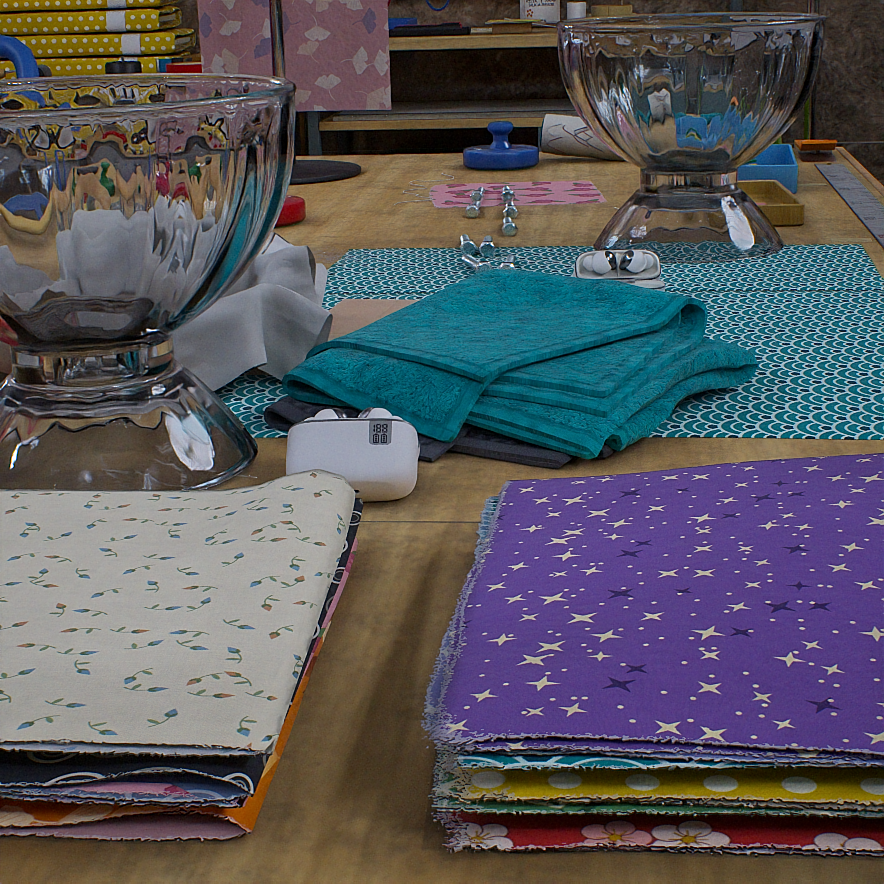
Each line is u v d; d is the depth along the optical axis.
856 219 1.594
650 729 0.494
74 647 0.582
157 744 0.506
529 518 0.695
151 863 0.500
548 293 1.034
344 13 2.067
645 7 3.804
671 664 0.531
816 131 3.840
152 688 0.546
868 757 0.482
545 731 0.493
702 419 0.943
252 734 0.513
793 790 0.493
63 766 0.521
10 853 0.508
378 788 0.541
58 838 0.516
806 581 0.588
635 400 0.890
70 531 0.705
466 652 0.560
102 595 0.631
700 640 0.546
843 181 1.832
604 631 0.560
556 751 0.493
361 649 0.648
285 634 0.589
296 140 3.877
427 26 3.502
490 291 1.038
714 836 0.500
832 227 1.554
